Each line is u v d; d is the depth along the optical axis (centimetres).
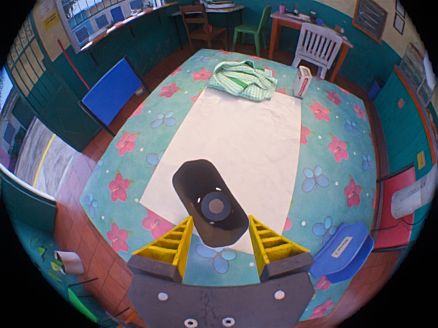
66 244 53.4
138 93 158.4
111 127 137.8
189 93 41.3
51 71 51.6
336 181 23.5
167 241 9.3
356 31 90.0
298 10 126.3
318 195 22.8
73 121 98.4
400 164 45.6
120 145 33.3
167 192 26.3
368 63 110.7
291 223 20.9
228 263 18.1
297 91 36.4
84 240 65.4
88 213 22.5
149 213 23.9
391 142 67.6
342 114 33.2
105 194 25.8
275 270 5.8
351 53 124.0
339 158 26.3
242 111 35.9
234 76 39.2
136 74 63.0
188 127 34.5
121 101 58.6
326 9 97.7
